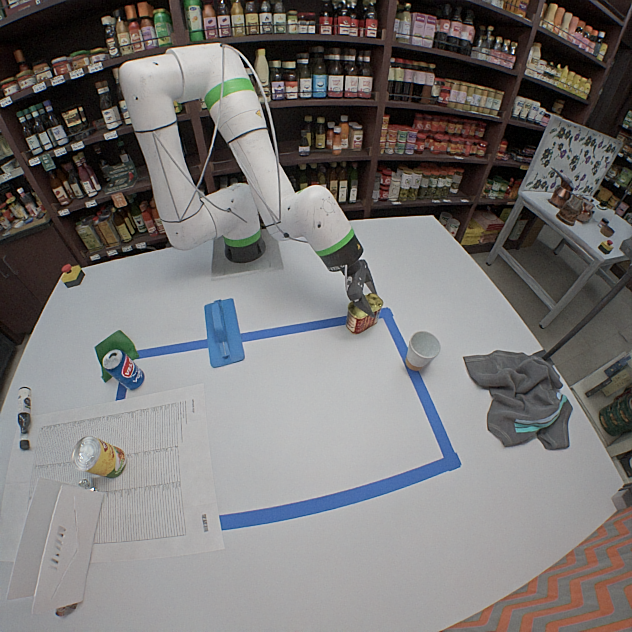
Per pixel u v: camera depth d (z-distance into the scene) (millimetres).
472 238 2154
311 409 618
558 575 317
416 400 632
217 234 773
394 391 649
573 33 898
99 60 704
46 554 270
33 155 877
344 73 1059
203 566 392
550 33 886
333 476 521
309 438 574
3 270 1133
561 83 1165
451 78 1394
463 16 1064
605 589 210
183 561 393
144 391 625
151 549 398
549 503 448
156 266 941
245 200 777
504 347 731
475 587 361
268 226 645
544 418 521
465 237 2133
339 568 404
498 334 762
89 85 943
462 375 674
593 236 1340
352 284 628
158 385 639
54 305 810
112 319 774
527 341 745
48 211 1045
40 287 1325
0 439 481
